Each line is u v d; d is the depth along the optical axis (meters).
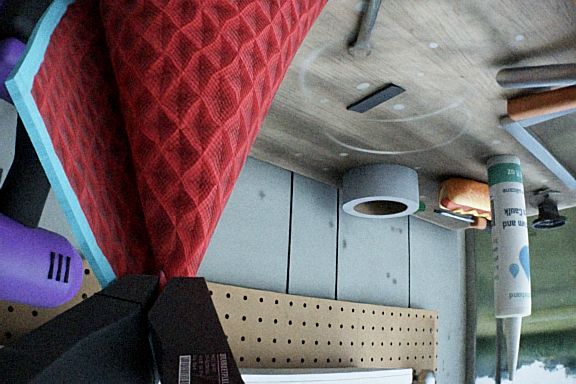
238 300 0.575
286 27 0.147
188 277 0.120
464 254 1.076
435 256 0.944
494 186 0.599
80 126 0.128
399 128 0.552
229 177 0.132
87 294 0.452
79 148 0.121
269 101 0.147
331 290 0.720
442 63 0.416
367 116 0.529
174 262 0.124
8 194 0.312
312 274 0.701
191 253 0.125
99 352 0.095
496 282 0.567
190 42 0.124
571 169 0.629
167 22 0.123
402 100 0.488
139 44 0.124
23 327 0.398
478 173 0.672
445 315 0.932
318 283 0.705
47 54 0.114
